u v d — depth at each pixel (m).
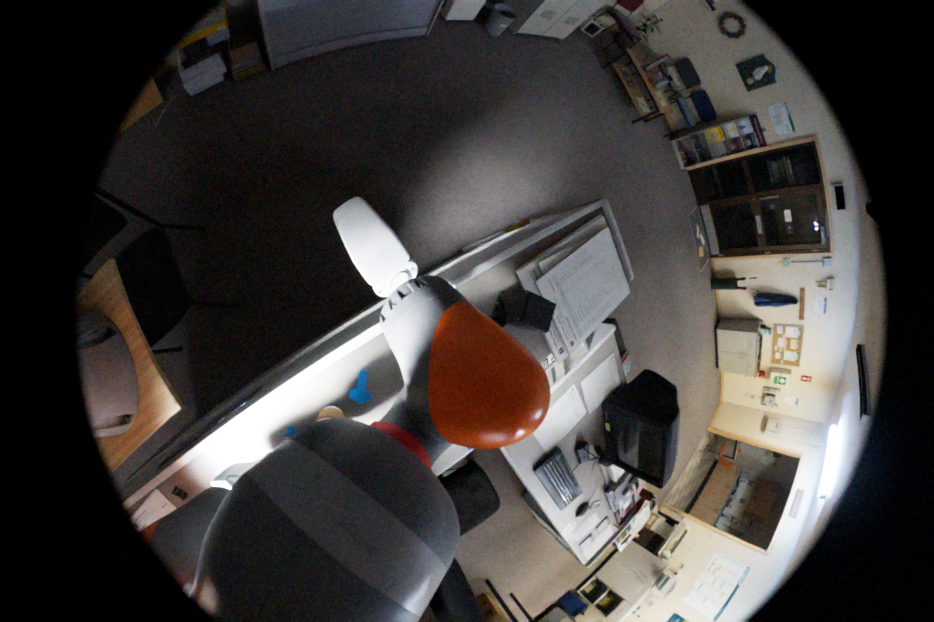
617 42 2.523
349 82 1.253
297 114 1.144
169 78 0.629
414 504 0.110
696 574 2.152
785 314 2.821
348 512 0.090
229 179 1.014
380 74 1.333
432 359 0.241
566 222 0.642
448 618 0.555
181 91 0.715
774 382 3.239
